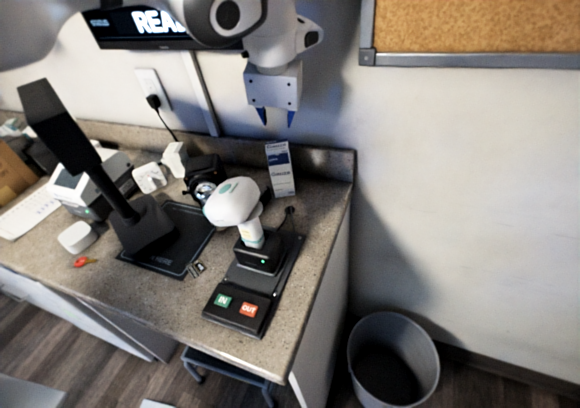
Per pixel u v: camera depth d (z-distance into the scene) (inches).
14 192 36.09
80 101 38.55
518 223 26.98
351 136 27.07
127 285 25.13
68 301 37.37
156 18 22.80
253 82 20.08
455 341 46.23
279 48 17.36
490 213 27.34
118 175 31.47
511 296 34.20
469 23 17.81
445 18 18.07
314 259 24.36
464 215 28.60
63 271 27.16
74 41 31.53
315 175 31.14
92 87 35.71
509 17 16.96
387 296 44.32
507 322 37.92
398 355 49.85
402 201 30.25
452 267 34.46
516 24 17.06
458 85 20.88
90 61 32.74
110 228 30.24
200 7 13.29
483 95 20.74
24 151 36.50
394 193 29.90
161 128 35.87
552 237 26.69
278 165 27.09
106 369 56.43
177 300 23.49
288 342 20.11
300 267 24.02
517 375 46.18
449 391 46.73
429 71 20.94
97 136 41.49
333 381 49.88
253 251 22.41
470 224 29.09
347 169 28.96
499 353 43.91
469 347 45.93
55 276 26.88
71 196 28.55
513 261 30.38
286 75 19.39
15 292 59.27
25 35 10.54
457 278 35.50
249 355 19.88
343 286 40.61
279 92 20.37
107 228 30.30
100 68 32.93
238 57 25.71
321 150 28.55
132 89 33.39
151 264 26.22
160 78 30.70
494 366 46.88
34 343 62.17
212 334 21.21
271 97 20.83
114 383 54.48
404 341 46.05
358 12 20.02
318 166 30.10
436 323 44.55
